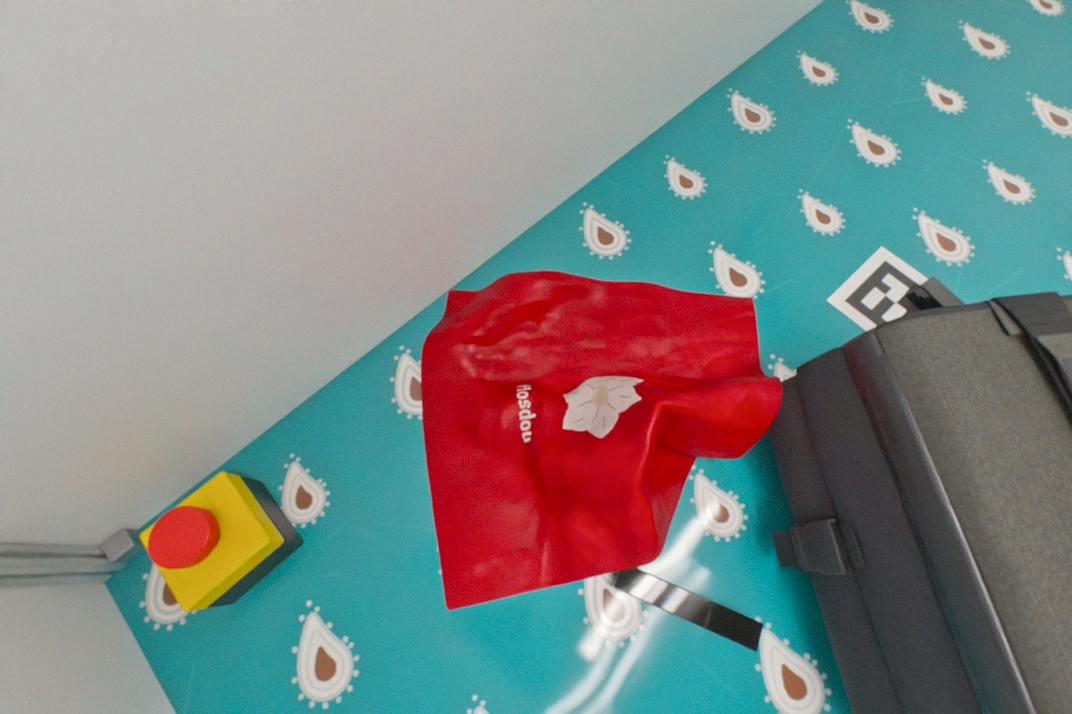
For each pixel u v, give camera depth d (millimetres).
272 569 376
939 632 247
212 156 232
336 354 414
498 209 433
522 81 343
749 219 496
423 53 273
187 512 318
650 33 409
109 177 209
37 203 198
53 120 183
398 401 428
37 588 326
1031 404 244
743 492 396
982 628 226
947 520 240
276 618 366
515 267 478
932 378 255
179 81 202
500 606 367
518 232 486
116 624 357
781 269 473
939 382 253
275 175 262
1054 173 513
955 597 237
